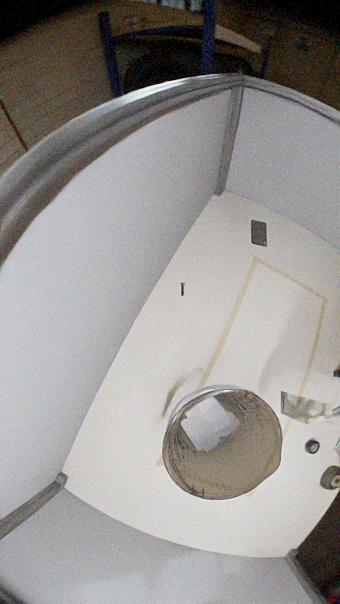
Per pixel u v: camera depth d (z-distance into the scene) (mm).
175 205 581
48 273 260
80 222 271
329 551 766
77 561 244
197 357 724
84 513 495
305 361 712
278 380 697
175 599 188
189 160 482
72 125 134
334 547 776
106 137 170
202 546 504
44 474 456
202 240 849
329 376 692
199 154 514
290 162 600
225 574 341
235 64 506
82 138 149
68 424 541
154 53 332
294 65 701
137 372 711
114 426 660
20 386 280
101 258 378
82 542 341
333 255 843
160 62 394
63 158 146
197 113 343
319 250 848
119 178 291
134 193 358
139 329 751
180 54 330
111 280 460
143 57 360
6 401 249
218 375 707
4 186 107
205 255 829
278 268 815
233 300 777
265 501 564
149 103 183
